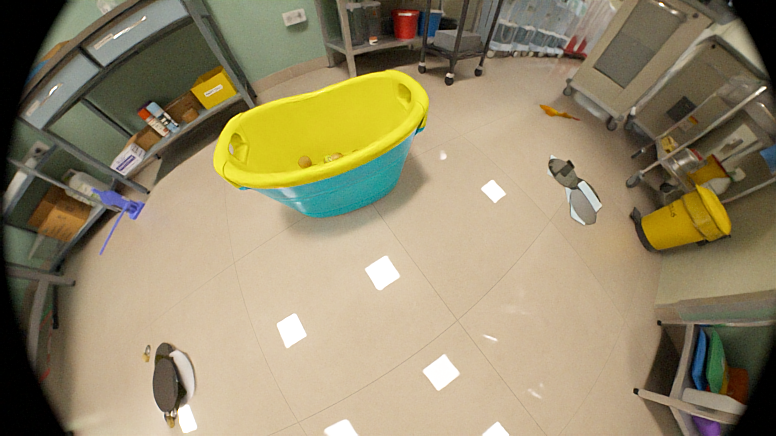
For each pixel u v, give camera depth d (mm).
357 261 536
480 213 615
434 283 510
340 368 398
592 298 464
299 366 391
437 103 933
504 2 1025
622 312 426
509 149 778
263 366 378
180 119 656
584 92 1040
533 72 1428
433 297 492
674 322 308
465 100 969
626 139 1015
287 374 377
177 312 408
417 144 763
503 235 578
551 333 426
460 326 454
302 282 500
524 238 574
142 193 657
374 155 341
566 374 361
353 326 452
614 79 801
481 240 570
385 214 607
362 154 329
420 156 729
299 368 388
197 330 394
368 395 367
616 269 506
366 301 484
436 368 403
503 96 1044
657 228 472
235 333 411
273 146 483
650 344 347
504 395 356
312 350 415
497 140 803
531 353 405
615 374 329
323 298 483
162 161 784
